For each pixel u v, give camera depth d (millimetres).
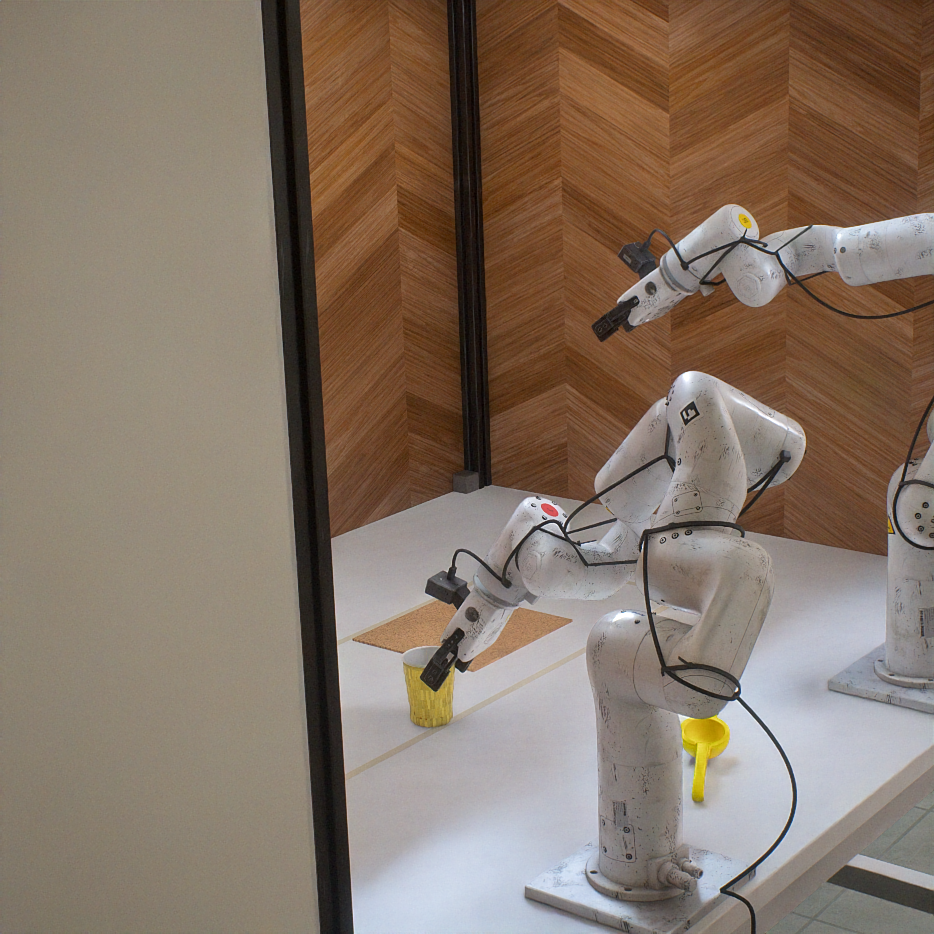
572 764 2412
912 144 2981
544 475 3618
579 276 3454
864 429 3156
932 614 2560
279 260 1332
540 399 3580
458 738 2506
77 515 1537
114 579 1526
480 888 2099
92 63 1396
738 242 2653
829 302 3141
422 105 3436
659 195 3303
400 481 3538
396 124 3385
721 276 3262
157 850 1576
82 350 1483
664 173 3286
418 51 3405
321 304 3292
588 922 2017
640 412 3439
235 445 1396
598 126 3350
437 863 2161
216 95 1322
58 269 1478
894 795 2355
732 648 1932
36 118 1452
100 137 1410
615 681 1983
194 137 1346
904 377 3086
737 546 1950
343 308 3340
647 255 2817
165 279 1402
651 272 2765
